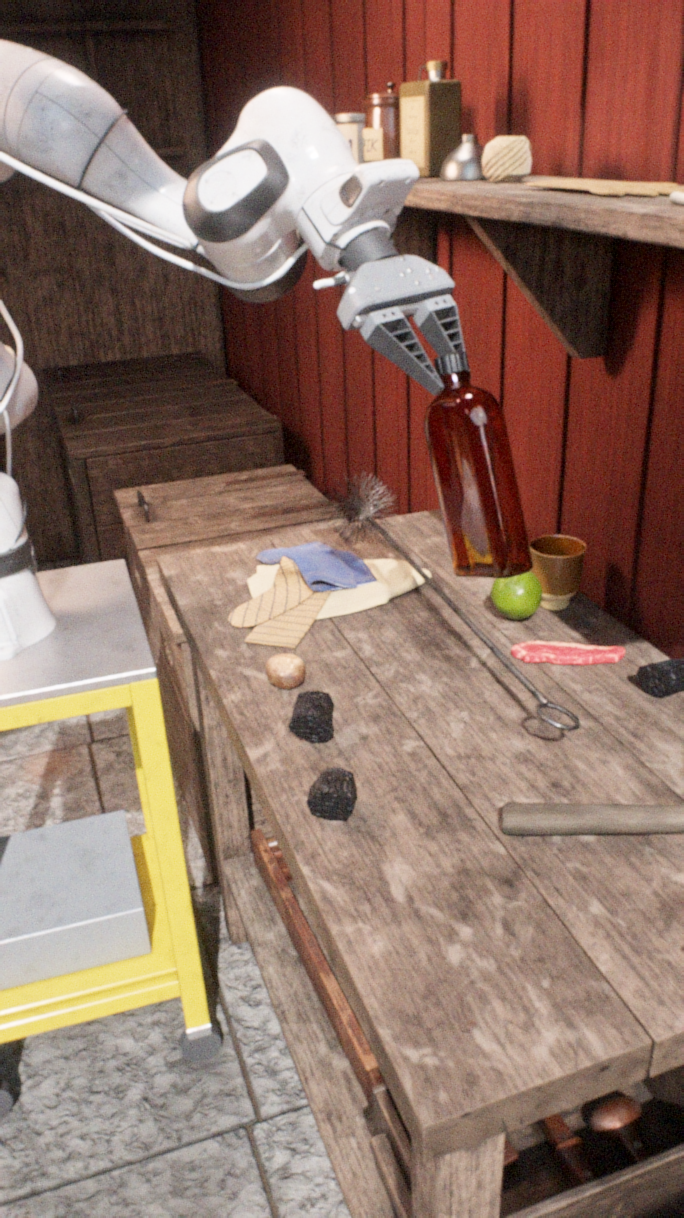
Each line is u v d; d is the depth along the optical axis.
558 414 1.429
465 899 0.866
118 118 0.988
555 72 1.282
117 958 1.558
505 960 0.801
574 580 1.337
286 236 0.982
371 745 1.087
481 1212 0.809
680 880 0.877
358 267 0.918
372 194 0.876
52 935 1.498
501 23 1.369
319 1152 1.483
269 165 0.906
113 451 2.426
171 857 1.430
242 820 1.755
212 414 2.659
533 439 1.529
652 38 1.089
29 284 3.196
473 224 1.161
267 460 2.577
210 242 0.933
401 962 0.803
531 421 1.524
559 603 1.363
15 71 0.964
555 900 0.861
